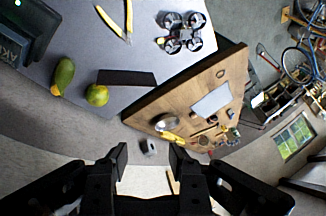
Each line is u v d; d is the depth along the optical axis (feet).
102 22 0.665
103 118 1.561
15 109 0.509
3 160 0.295
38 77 0.751
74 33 0.640
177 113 2.139
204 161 6.895
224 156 9.982
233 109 2.798
